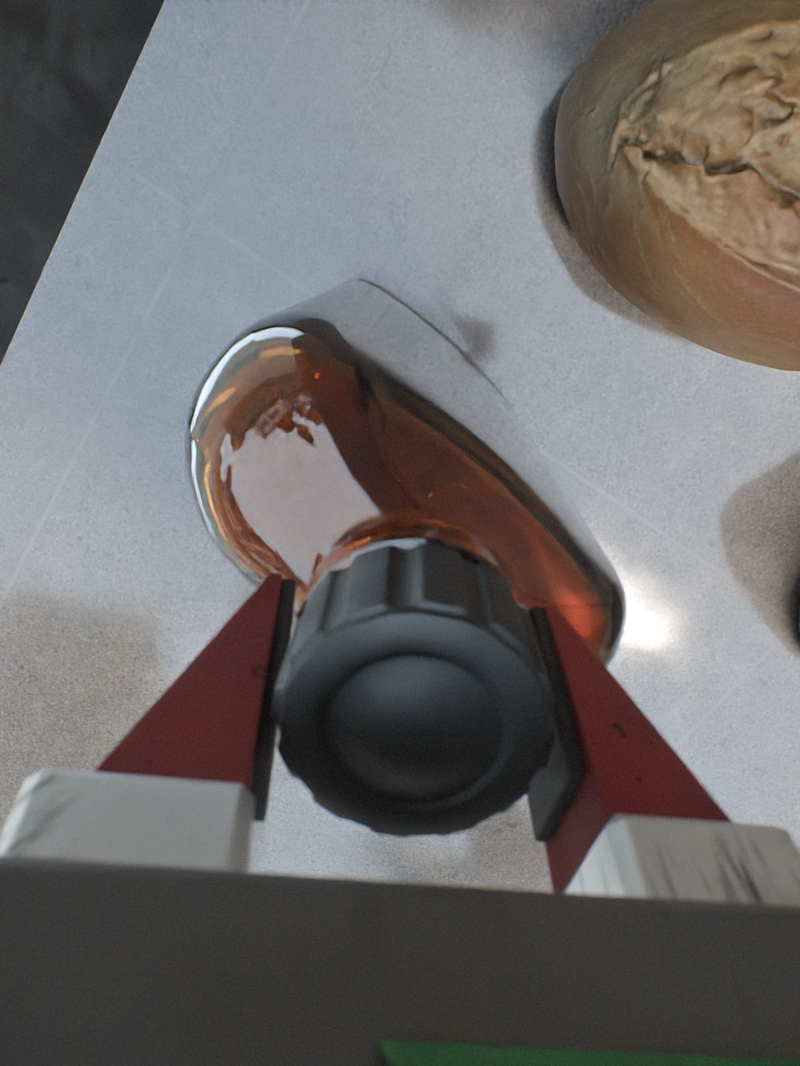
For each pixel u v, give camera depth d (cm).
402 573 8.4
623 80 19.8
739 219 18.8
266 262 26.1
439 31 23.5
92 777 6.9
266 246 25.9
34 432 28.5
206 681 8.5
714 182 18.6
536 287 26.4
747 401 27.9
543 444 28.5
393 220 25.6
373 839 36.0
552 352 27.2
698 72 18.3
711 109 18.3
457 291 26.5
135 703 33.1
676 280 20.6
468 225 25.6
